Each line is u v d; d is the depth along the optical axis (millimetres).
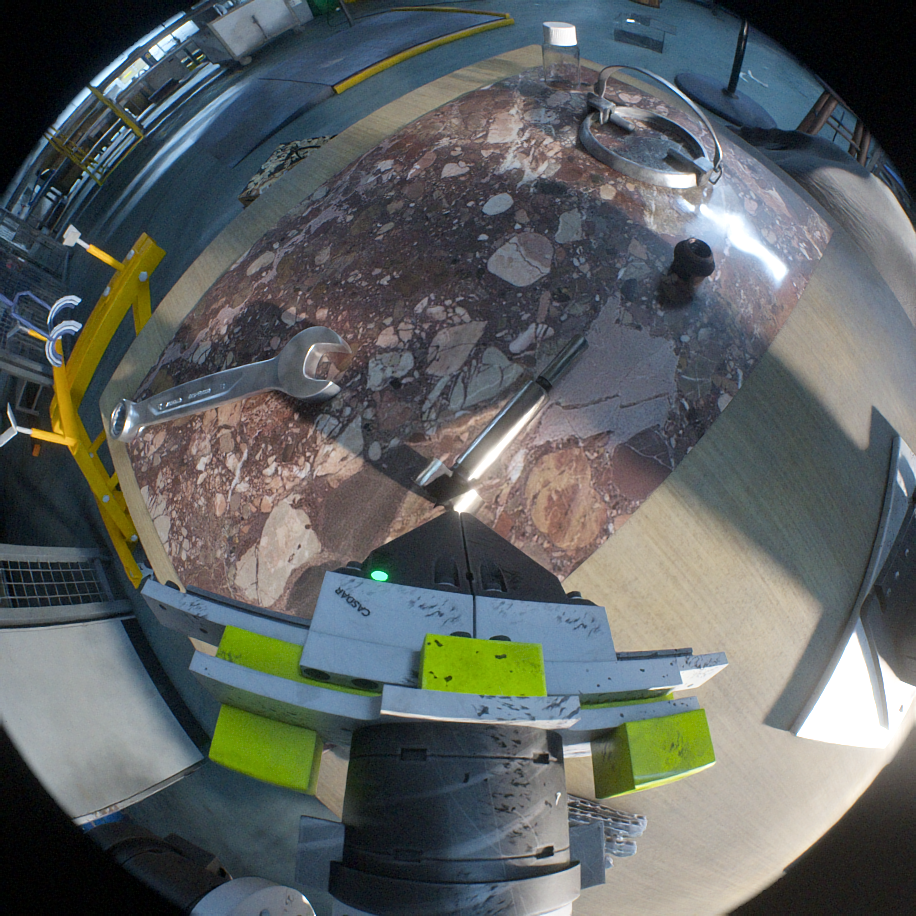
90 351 559
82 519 1117
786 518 174
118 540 888
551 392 209
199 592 102
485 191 236
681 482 191
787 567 169
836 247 178
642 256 209
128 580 1010
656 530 190
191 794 864
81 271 1525
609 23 1055
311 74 1223
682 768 66
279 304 252
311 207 264
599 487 198
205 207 1207
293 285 252
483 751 66
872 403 163
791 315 186
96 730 503
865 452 162
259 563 227
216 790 848
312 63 1270
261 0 961
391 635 94
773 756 144
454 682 76
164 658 942
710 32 952
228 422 246
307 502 226
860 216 217
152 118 2149
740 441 186
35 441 1281
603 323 209
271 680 75
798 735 134
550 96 244
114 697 661
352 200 256
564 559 196
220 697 80
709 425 190
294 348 225
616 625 187
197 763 742
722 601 176
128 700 705
